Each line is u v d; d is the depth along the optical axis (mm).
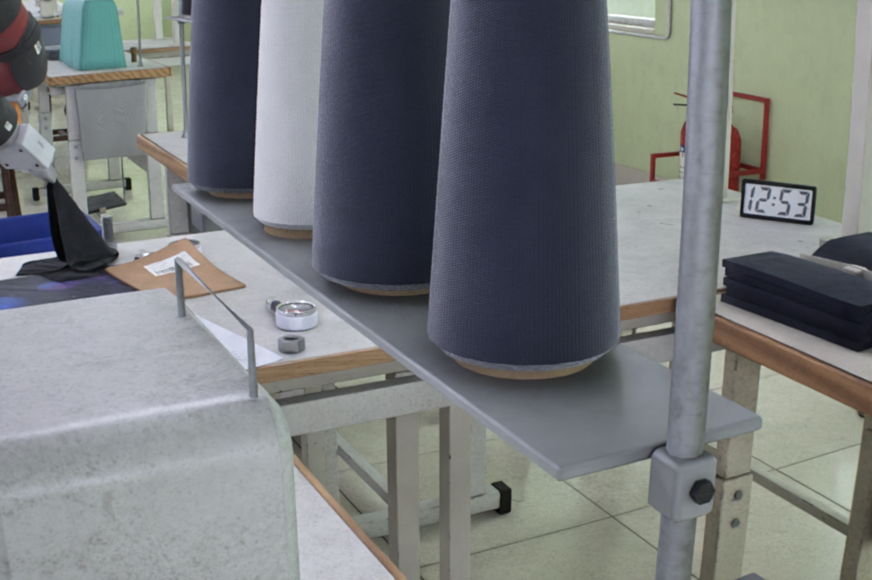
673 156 5344
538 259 432
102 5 4850
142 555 527
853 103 1892
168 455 525
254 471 542
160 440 526
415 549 1622
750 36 4942
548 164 424
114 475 513
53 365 594
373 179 534
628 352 483
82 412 534
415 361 474
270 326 1547
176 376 580
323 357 1437
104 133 4836
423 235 541
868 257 1659
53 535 504
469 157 432
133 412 536
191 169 776
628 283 1734
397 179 533
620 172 5999
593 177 434
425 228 541
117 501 514
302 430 1456
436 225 458
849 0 4372
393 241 539
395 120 527
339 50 530
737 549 1777
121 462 515
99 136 4830
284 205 660
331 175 547
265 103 654
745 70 5009
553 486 2712
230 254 1904
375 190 535
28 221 3290
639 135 5809
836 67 4501
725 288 1712
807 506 2227
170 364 596
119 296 712
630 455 390
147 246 1959
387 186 534
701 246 360
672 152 5336
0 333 643
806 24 4615
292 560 571
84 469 508
